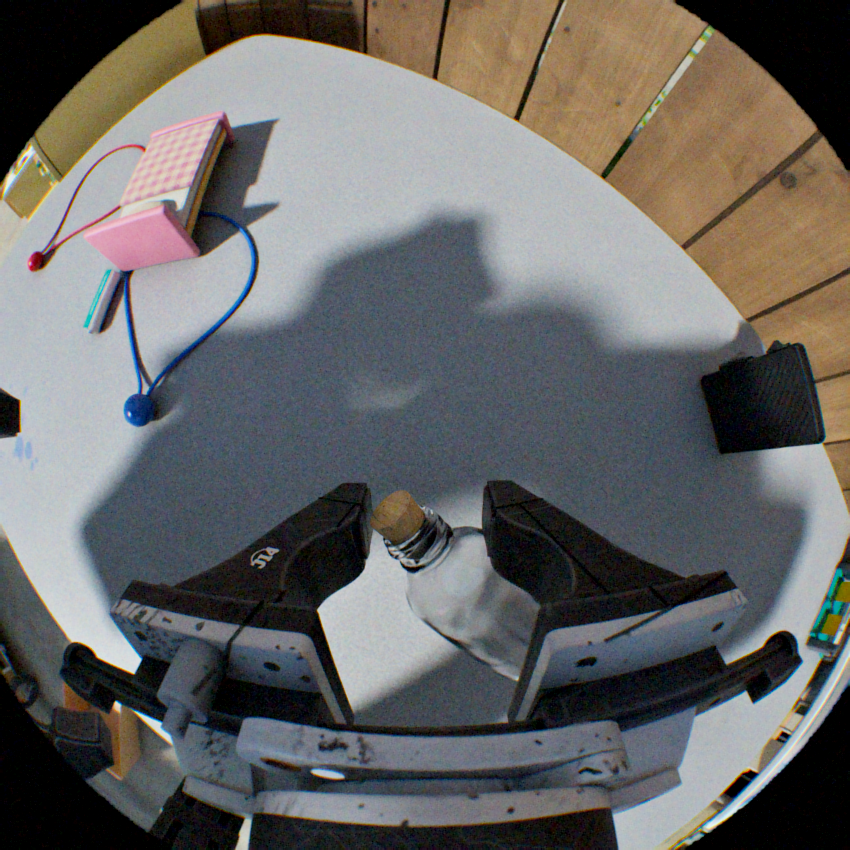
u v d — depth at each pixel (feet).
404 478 0.728
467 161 0.834
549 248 0.820
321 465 0.716
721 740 0.711
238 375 0.719
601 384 0.790
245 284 0.743
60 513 0.631
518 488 0.387
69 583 0.611
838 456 1.285
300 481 0.708
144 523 0.661
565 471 0.759
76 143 0.731
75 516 0.638
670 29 0.467
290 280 0.753
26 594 2.466
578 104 1.096
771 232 0.921
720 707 0.726
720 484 0.797
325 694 0.184
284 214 0.770
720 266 1.275
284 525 0.323
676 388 0.812
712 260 1.287
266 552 0.283
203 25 1.245
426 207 0.803
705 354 0.836
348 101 0.834
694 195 1.098
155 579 0.649
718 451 0.807
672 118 0.868
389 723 0.661
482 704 0.684
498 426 0.757
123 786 2.107
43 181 2.180
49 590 0.595
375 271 0.772
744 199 0.942
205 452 0.695
